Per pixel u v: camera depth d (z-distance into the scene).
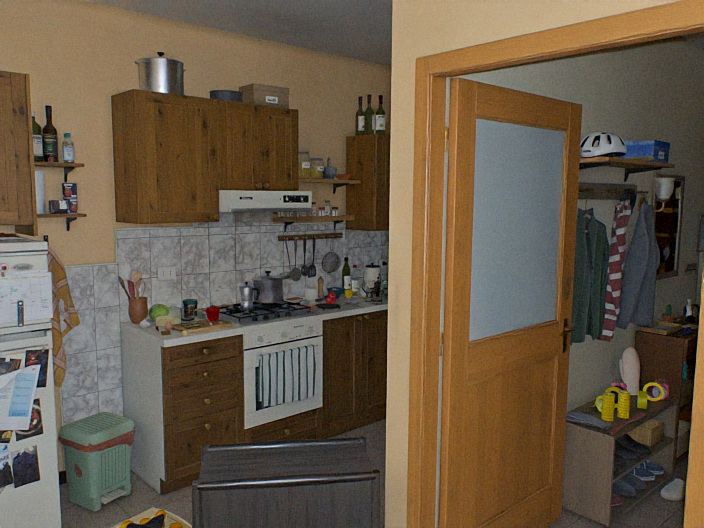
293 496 2.344
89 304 3.465
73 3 3.268
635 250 3.556
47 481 2.819
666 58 3.803
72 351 3.426
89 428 3.172
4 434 2.674
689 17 1.533
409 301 2.346
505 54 1.937
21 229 3.081
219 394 3.451
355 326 4.121
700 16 1.514
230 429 3.523
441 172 2.287
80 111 3.343
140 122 3.243
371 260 4.964
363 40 4.097
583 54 3.103
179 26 3.682
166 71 3.355
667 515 3.164
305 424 3.908
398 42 2.290
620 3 1.669
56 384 3.241
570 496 3.159
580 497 3.117
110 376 3.586
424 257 2.258
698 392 1.582
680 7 1.547
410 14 2.236
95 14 3.349
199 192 3.517
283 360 3.660
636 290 3.552
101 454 3.134
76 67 3.308
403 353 2.391
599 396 3.305
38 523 2.809
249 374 3.564
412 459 2.380
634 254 3.559
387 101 4.931
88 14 3.324
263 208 3.663
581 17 1.754
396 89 2.315
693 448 1.601
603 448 3.005
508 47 1.927
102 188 3.462
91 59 3.357
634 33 1.636
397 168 2.342
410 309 2.345
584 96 3.150
